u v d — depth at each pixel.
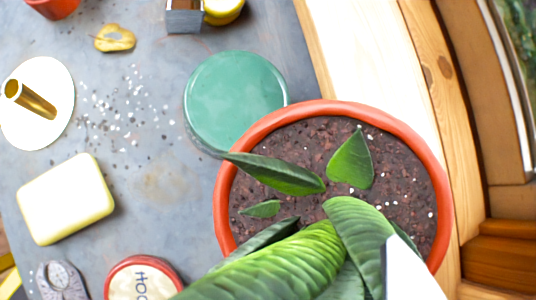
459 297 0.275
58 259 0.290
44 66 0.295
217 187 0.106
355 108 0.089
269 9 0.372
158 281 0.292
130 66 0.327
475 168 0.296
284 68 0.370
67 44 0.309
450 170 0.285
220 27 0.355
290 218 0.098
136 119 0.325
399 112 0.274
